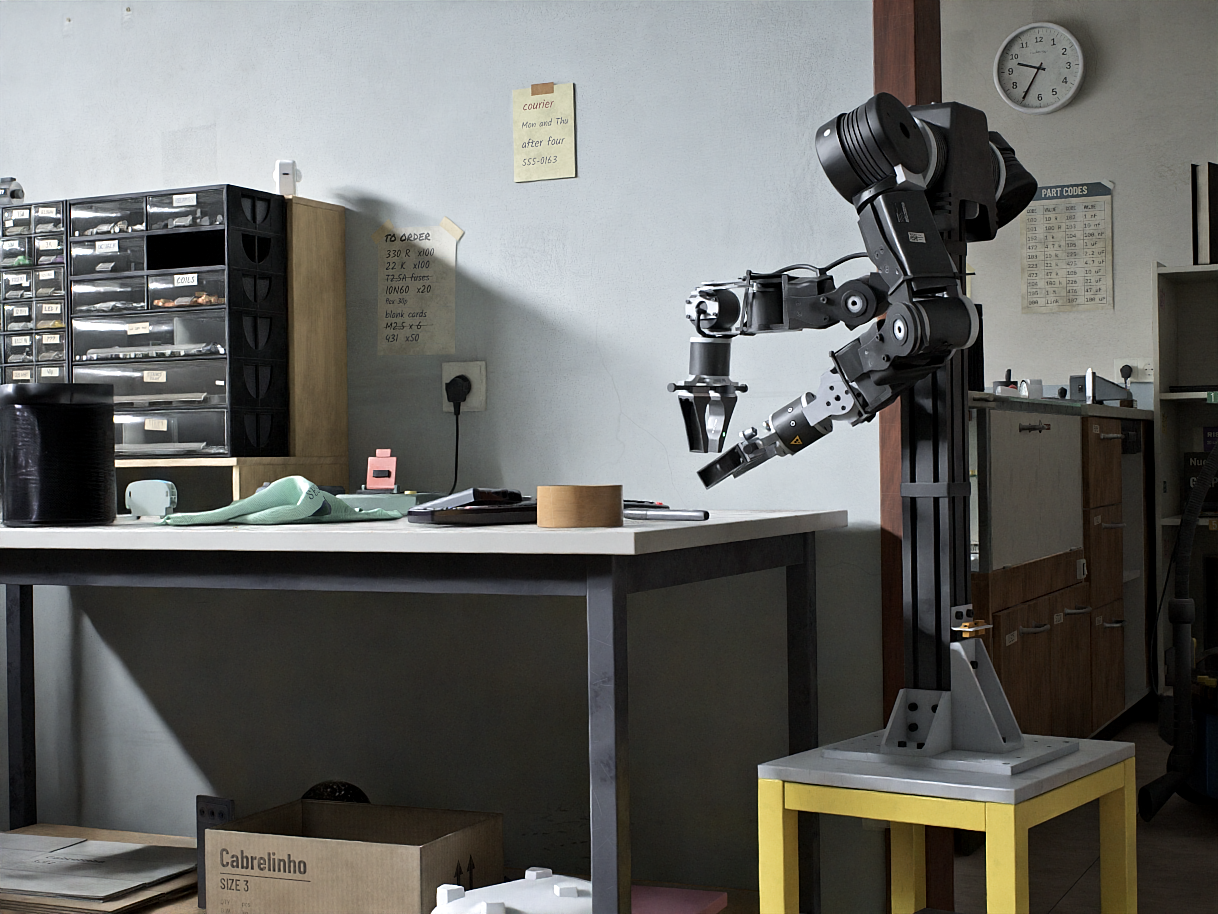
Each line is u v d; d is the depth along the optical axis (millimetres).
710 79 2772
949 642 2130
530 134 2901
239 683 3152
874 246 2003
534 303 2902
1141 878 3521
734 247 2756
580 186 2867
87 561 2356
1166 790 3997
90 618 3293
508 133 2921
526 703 2912
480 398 2932
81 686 3302
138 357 2878
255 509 2385
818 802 2062
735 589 2759
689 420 2485
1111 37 5958
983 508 3726
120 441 3020
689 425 2486
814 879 2624
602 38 2849
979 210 2210
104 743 3280
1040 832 3965
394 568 2157
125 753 3260
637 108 2824
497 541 2056
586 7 2860
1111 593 4880
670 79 2800
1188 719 4017
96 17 3280
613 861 2029
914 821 1992
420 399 2993
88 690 3296
